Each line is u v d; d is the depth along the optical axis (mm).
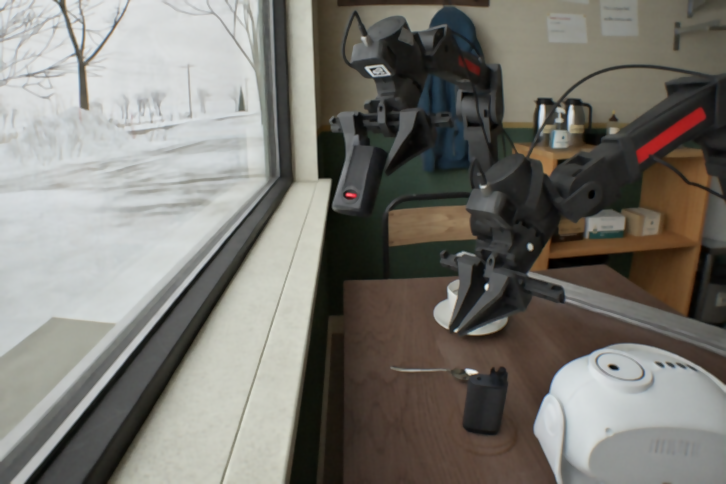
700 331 549
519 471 374
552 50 1697
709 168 465
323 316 1568
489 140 767
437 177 1835
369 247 1912
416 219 1333
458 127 1675
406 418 479
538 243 441
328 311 1981
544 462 381
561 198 446
